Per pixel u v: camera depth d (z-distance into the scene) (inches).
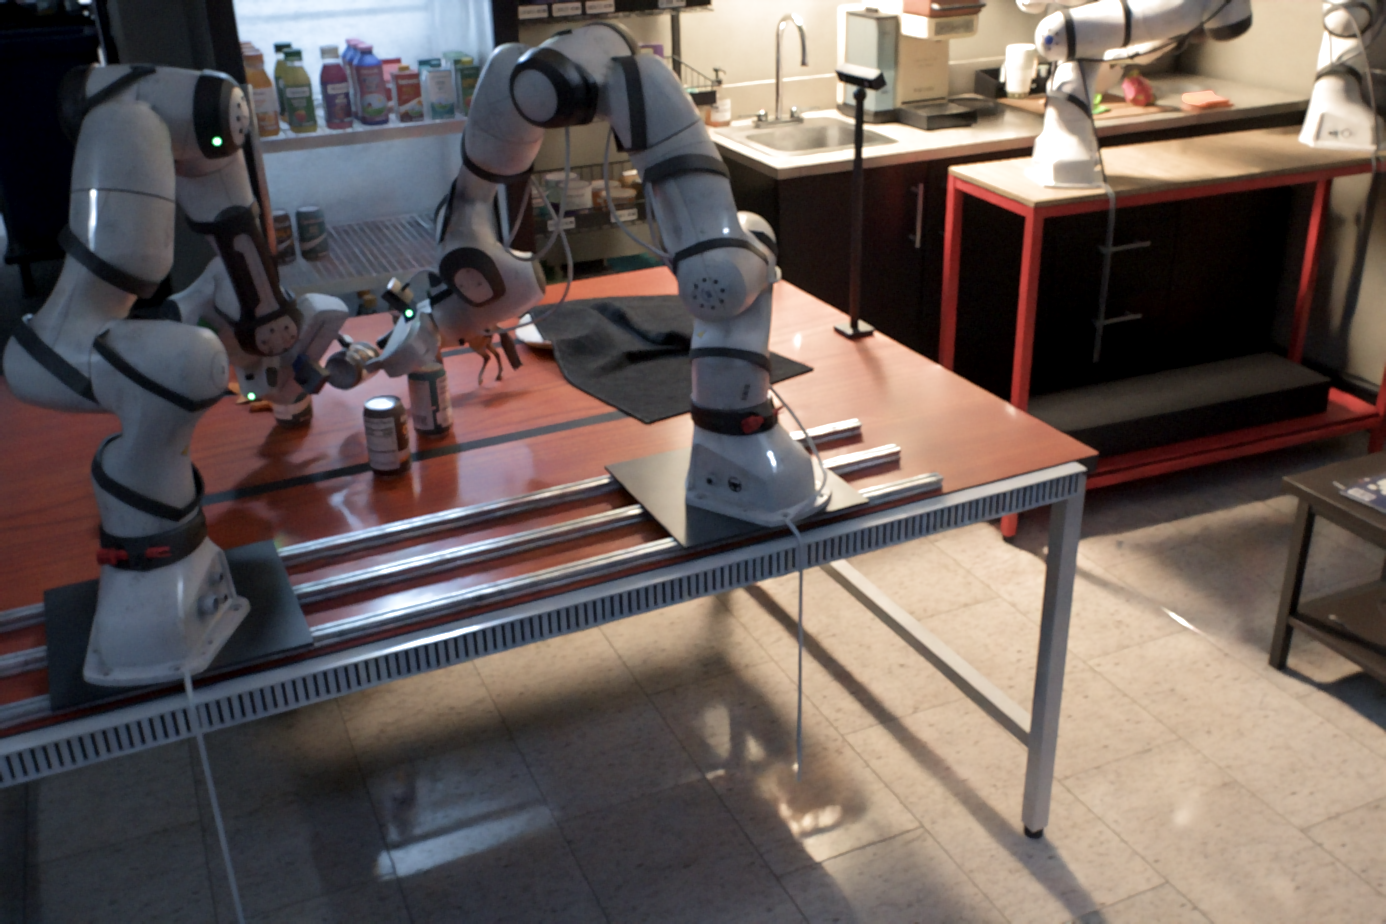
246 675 62.83
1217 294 160.95
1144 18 115.83
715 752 105.05
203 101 61.62
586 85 67.19
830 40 152.99
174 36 125.18
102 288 58.86
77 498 80.22
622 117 68.04
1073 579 86.32
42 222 210.99
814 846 95.01
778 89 145.03
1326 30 132.57
